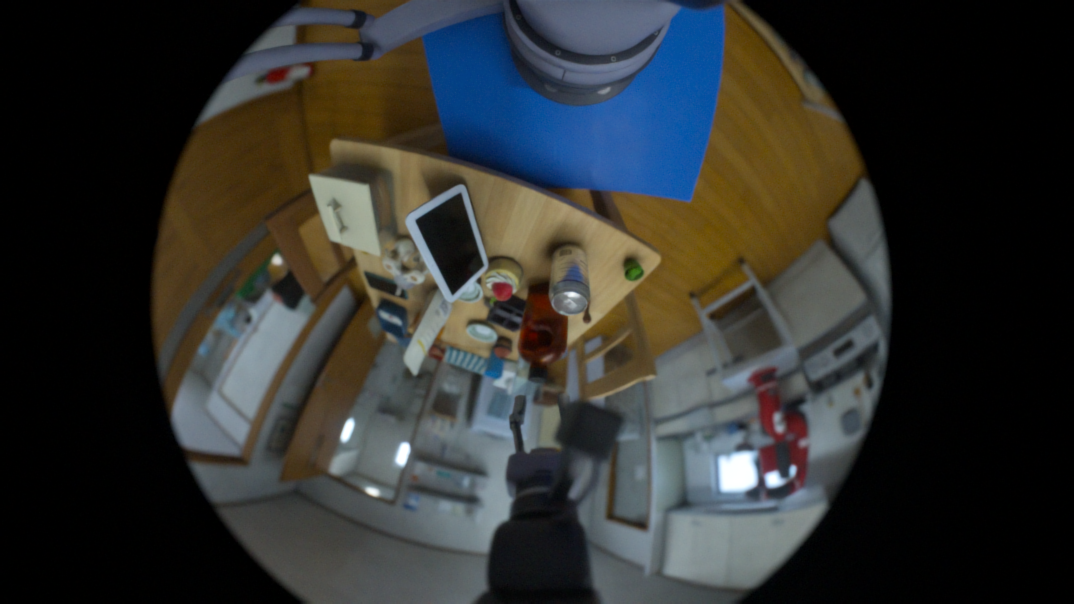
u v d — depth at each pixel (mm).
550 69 138
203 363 1238
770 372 657
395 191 329
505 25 110
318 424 1250
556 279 314
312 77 447
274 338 1796
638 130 283
